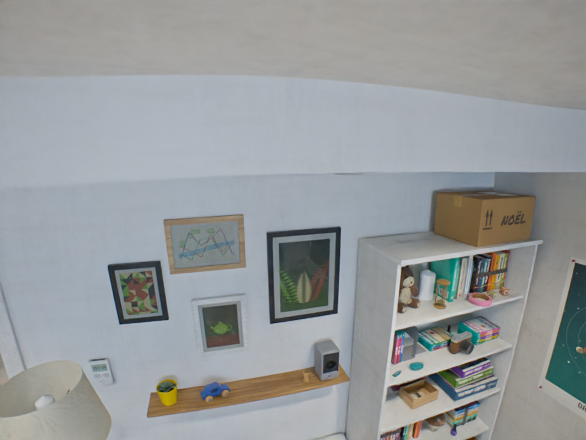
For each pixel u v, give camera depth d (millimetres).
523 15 333
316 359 1395
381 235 1398
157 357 1237
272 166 695
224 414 1389
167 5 315
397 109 746
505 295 1354
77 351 1139
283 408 1473
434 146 799
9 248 994
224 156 662
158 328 1212
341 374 1394
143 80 583
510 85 661
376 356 1254
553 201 1225
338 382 1349
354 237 1361
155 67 539
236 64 554
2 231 976
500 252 1417
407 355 1401
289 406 1480
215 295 1248
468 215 1207
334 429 1606
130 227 1101
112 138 592
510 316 1420
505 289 1349
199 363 1295
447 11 333
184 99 614
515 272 1387
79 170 587
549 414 1271
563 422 1216
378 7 332
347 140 729
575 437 1176
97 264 1094
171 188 1113
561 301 1211
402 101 745
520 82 630
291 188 1236
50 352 1110
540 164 930
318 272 1335
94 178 598
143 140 610
